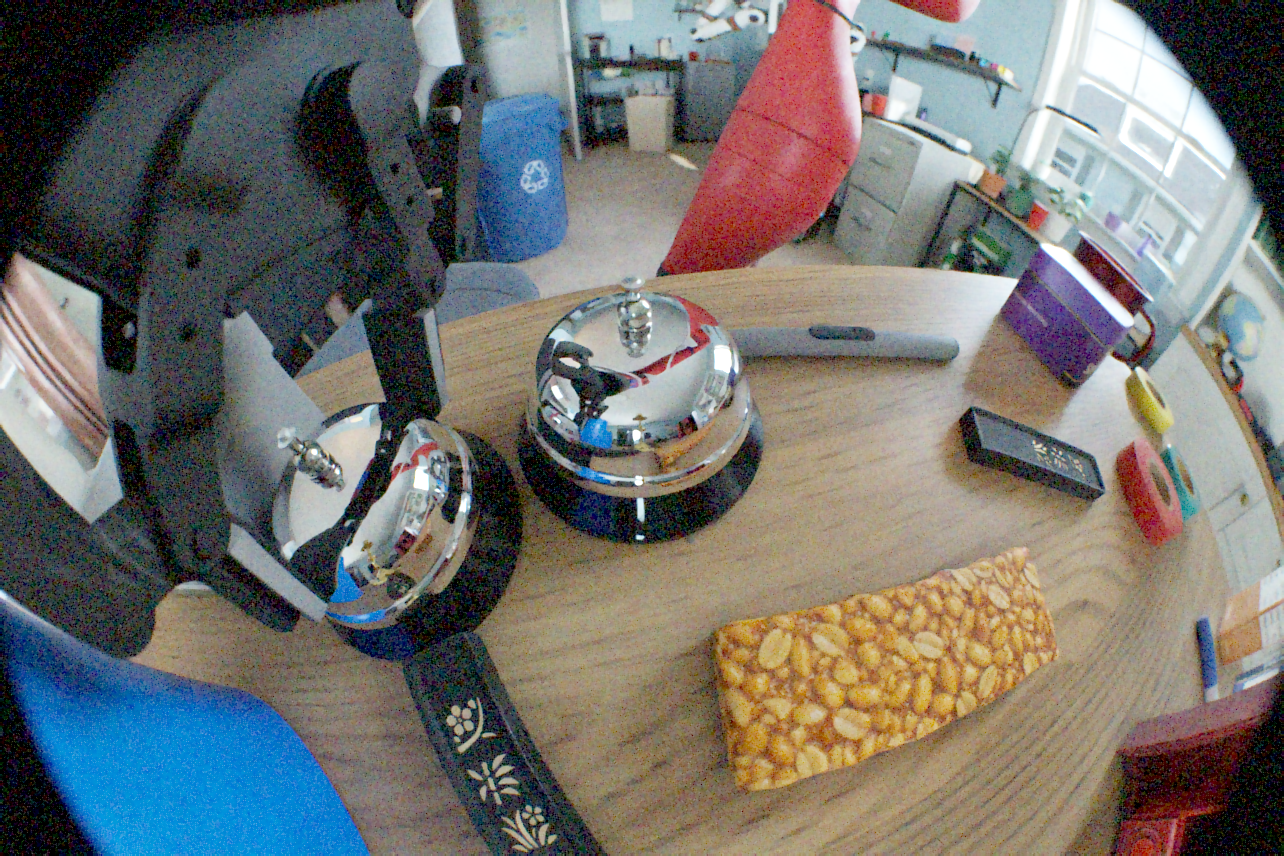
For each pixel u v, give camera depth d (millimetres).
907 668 76
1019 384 148
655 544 112
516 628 99
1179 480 92
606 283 1441
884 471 123
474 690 82
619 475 96
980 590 84
